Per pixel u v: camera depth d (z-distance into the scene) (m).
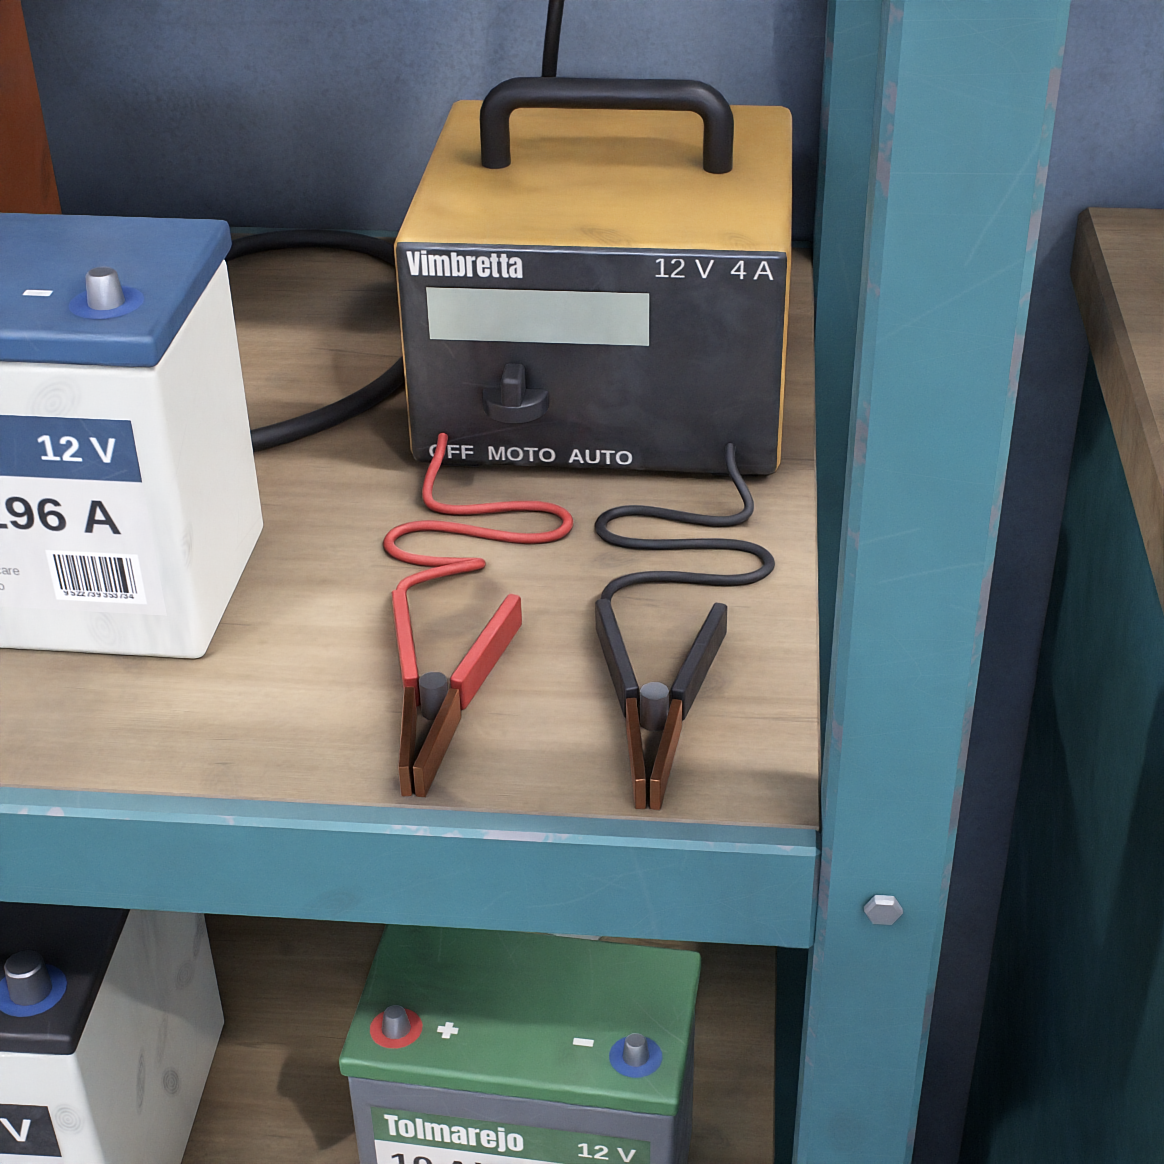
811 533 0.707
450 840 0.576
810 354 0.826
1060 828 0.970
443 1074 0.812
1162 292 0.826
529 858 0.578
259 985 1.027
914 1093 0.623
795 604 0.669
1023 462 0.997
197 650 0.644
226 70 0.911
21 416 0.593
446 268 0.691
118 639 0.644
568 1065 0.813
